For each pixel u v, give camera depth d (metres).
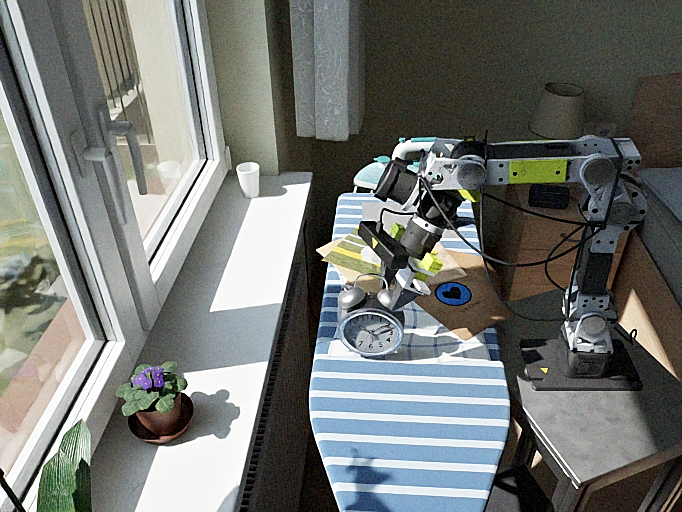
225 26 1.476
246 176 1.578
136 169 0.952
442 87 2.328
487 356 1.092
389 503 0.857
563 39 2.178
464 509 0.846
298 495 1.634
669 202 2.100
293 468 1.536
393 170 0.918
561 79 2.270
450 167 0.953
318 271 2.739
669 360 1.926
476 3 2.126
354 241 1.397
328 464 0.914
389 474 0.896
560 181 0.861
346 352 1.106
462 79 2.302
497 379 1.047
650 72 2.223
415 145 1.551
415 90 2.345
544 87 2.168
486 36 2.195
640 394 1.065
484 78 2.293
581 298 0.981
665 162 2.382
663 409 1.035
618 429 1.003
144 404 0.928
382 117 2.425
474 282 1.263
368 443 0.942
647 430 1.000
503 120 2.392
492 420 0.974
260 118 1.623
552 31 2.163
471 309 1.194
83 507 0.714
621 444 0.978
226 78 1.560
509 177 0.873
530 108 2.352
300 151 2.157
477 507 0.848
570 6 2.104
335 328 1.160
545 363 1.119
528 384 1.090
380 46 2.249
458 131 2.437
